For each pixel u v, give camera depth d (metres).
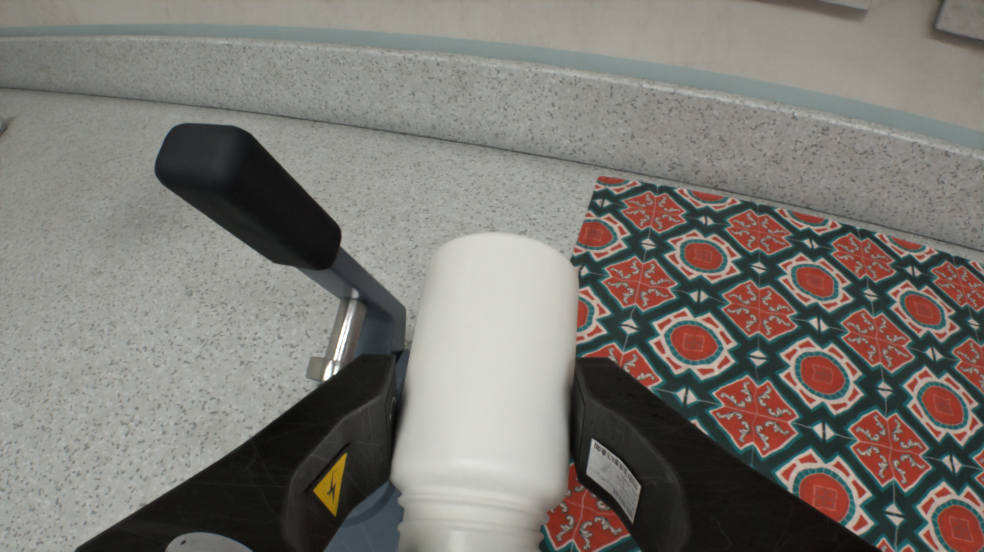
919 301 0.389
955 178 0.400
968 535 0.258
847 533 0.083
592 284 0.414
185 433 0.331
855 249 0.434
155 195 0.525
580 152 0.525
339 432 0.115
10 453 0.316
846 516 0.276
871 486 0.287
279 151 0.573
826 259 0.427
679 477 0.100
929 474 0.288
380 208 0.492
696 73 0.460
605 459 0.125
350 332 0.267
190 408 0.345
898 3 0.358
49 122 0.678
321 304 0.410
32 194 0.545
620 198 0.490
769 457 0.306
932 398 0.326
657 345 0.371
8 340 0.389
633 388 0.131
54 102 0.728
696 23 0.431
